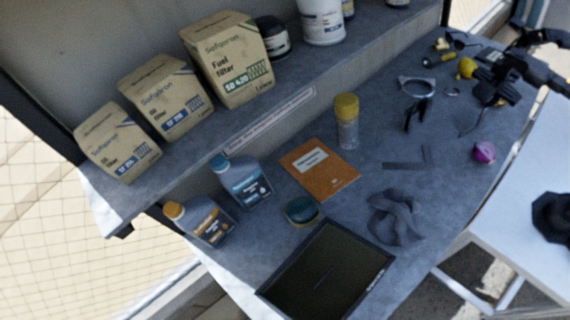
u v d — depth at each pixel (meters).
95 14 0.347
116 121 0.328
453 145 0.774
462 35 1.136
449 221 0.637
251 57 0.388
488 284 1.156
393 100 0.938
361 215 0.703
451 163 0.738
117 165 0.349
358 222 0.693
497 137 0.755
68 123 0.416
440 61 0.996
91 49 0.376
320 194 0.756
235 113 0.430
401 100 0.931
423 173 0.739
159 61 0.390
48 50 0.326
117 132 0.327
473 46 1.067
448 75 0.971
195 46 0.336
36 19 0.286
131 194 0.368
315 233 0.646
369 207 0.712
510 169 0.794
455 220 0.635
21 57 0.300
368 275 0.585
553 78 0.445
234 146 0.759
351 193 0.749
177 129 0.408
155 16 0.418
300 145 0.891
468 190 0.675
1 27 0.254
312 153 0.849
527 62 0.472
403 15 0.546
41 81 0.344
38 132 0.353
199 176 0.732
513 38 2.391
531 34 0.688
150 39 0.439
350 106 0.685
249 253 0.696
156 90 0.348
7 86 0.283
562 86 0.430
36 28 0.294
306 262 0.644
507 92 0.580
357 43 0.496
